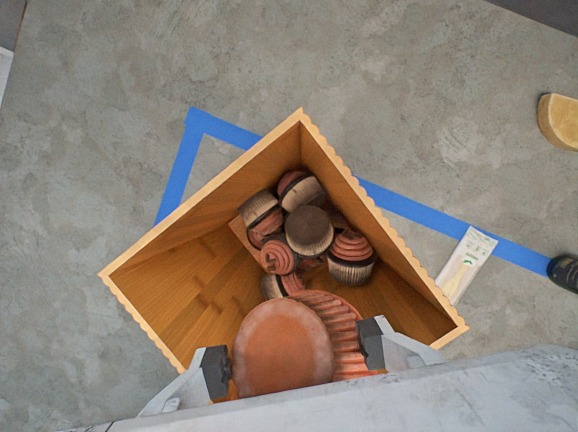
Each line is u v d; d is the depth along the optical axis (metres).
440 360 0.113
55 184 0.569
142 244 0.248
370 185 0.530
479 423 0.081
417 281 0.265
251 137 0.534
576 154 0.502
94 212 0.570
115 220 0.569
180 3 0.517
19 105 0.556
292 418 0.092
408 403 0.090
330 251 0.390
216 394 0.139
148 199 0.560
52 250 0.584
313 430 0.087
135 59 0.533
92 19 0.530
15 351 0.615
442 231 0.531
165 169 0.551
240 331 0.156
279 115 0.527
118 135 0.550
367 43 0.504
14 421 0.634
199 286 0.351
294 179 0.405
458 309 0.545
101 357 0.604
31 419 0.631
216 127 0.536
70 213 0.573
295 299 0.151
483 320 0.544
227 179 0.240
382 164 0.525
